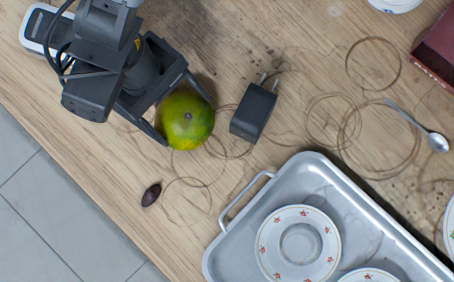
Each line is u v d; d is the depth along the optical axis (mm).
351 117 1757
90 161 1747
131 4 1451
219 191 1742
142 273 2463
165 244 1732
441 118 1758
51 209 2480
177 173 1746
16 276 2461
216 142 1752
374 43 1772
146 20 1775
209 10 1777
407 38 1773
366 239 1733
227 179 1745
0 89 1761
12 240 2471
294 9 1778
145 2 1779
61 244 2470
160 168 1746
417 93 1762
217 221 1737
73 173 1745
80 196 2483
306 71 1766
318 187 1742
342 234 1733
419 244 1713
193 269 1727
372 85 1764
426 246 1733
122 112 1688
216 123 1755
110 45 1485
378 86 1763
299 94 1761
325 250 1717
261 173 1717
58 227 2475
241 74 1765
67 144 1750
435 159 1750
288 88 1763
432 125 1756
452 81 1764
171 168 1746
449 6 1742
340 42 1772
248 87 1670
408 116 1758
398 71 1766
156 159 1748
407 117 1753
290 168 1733
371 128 1755
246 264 1727
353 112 1758
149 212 1738
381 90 1763
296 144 1752
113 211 1738
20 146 2496
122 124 1755
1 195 2485
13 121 2502
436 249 1733
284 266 1717
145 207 1739
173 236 1734
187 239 1733
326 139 1753
